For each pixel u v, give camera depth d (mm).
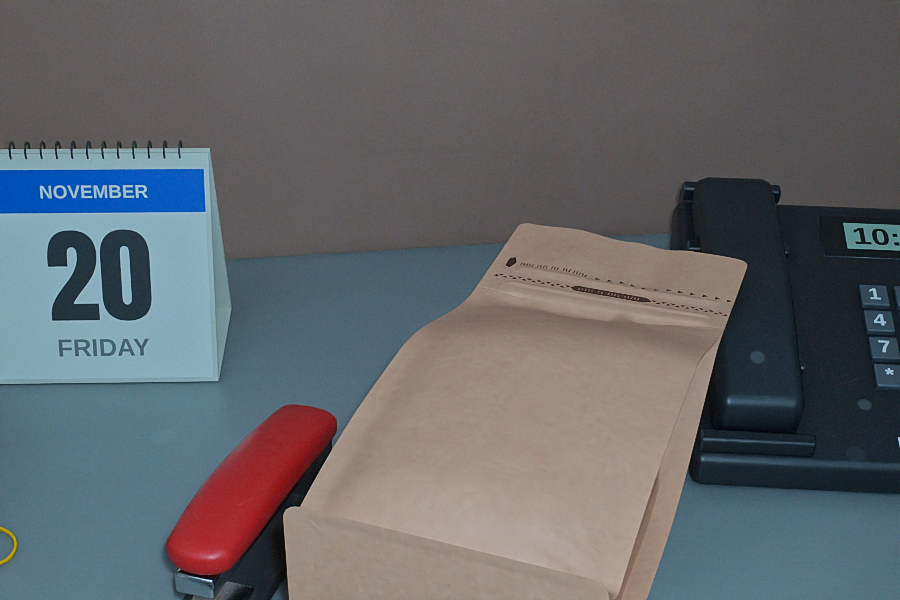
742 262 751
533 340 615
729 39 912
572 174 947
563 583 495
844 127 959
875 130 964
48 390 800
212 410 785
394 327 863
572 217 965
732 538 698
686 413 665
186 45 860
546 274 736
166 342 801
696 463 726
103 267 788
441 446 546
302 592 545
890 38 929
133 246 786
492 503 520
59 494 720
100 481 730
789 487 728
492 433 553
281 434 682
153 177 776
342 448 567
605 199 961
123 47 855
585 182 952
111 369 804
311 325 864
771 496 726
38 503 714
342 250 952
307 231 940
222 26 857
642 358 607
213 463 744
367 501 532
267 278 912
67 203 778
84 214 780
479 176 938
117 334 798
